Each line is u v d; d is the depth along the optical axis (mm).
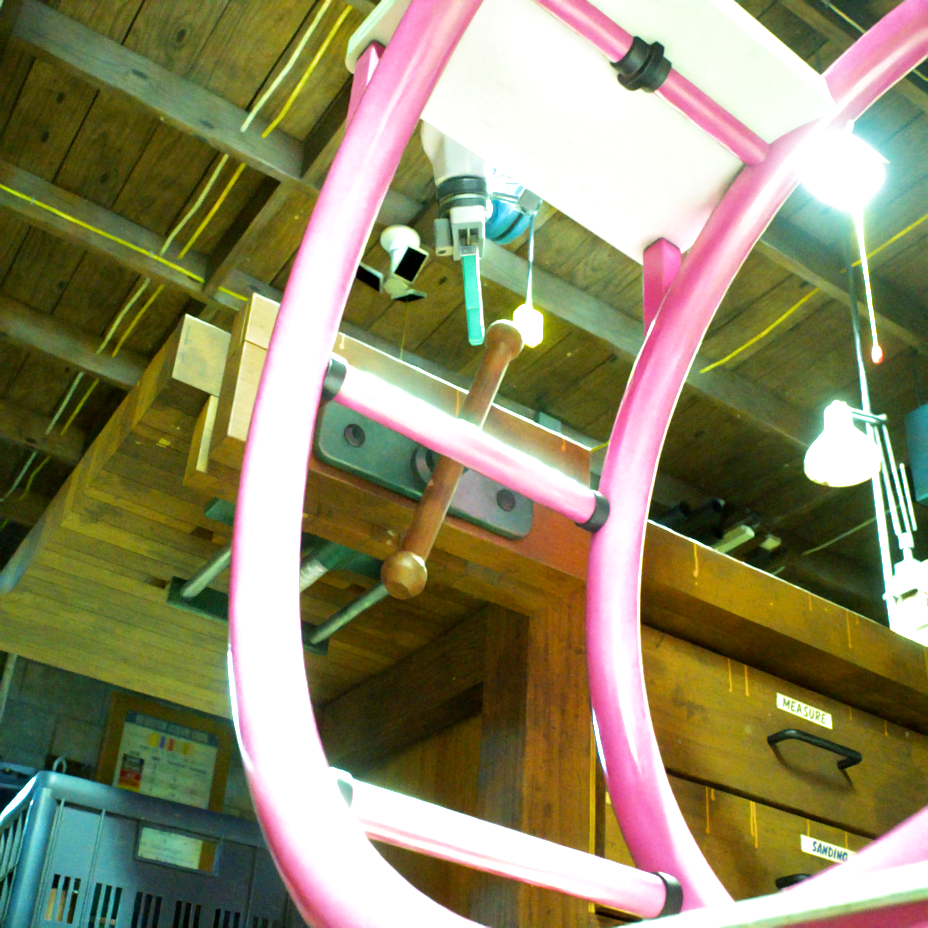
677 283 1101
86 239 3618
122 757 5880
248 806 6155
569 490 1046
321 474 1086
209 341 1159
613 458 1087
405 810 728
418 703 1525
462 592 1433
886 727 1594
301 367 893
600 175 1109
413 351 4183
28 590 1518
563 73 1017
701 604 1415
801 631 1485
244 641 762
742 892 1338
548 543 1207
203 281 3787
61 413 4656
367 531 1175
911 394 4170
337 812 637
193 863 5870
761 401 4166
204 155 3493
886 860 345
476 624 1465
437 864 1497
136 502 1315
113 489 1295
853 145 2773
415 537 1029
